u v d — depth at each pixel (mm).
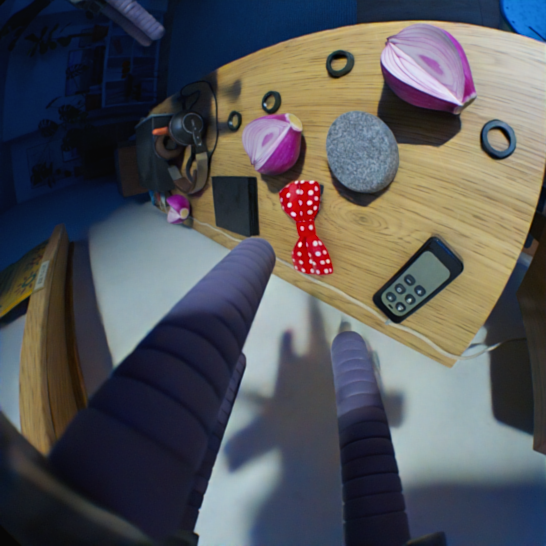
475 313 169
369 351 244
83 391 146
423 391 189
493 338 242
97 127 2015
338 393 72
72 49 1083
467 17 295
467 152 133
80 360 185
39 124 1252
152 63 1871
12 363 135
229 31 1051
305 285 326
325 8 628
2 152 1018
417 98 111
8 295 195
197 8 1111
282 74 219
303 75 203
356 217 234
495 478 80
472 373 197
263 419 171
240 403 183
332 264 279
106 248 446
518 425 116
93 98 1595
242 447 145
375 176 174
